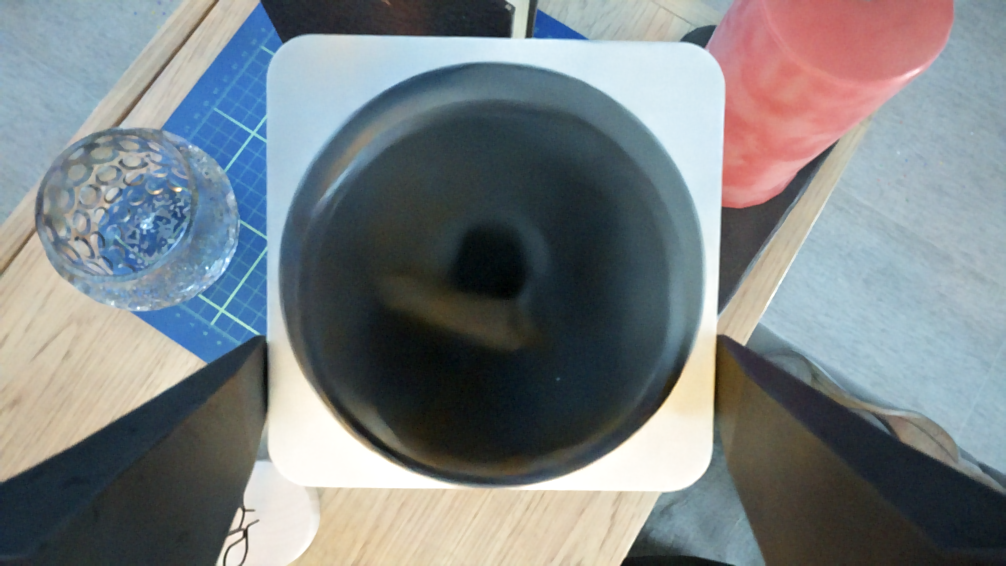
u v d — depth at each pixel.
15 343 0.433
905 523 0.077
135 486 0.086
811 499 0.095
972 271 1.357
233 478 0.111
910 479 0.083
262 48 0.471
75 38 1.387
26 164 1.338
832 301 1.338
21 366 0.431
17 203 1.323
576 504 0.426
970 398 1.312
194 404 0.099
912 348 1.326
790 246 0.460
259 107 0.463
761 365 0.113
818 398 0.102
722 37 0.339
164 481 0.092
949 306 1.343
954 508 0.078
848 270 1.350
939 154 1.399
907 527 0.077
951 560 0.071
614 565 0.421
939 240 1.366
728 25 0.331
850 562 0.087
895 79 0.289
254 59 0.469
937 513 0.077
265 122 0.462
